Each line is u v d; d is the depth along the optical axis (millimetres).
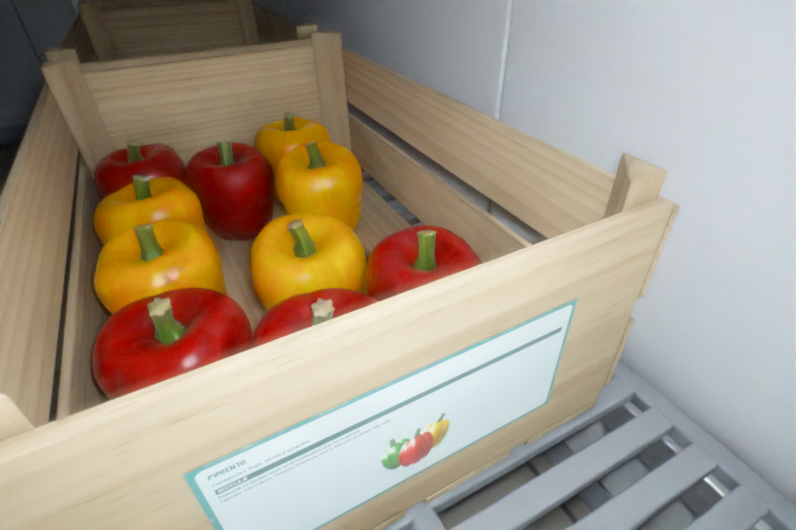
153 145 439
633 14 261
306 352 143
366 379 166
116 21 780
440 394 196
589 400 289
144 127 469
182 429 135
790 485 260
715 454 276
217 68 473
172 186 364
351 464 191
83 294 295
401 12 487
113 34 788
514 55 356
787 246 226
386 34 531
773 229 229
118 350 227
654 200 211
